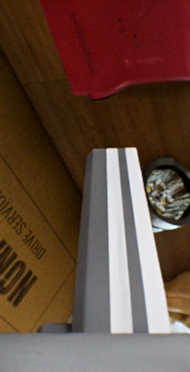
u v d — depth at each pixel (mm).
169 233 341
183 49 161
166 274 415
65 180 357
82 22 171
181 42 159
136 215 64
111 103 251
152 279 50
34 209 326
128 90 233
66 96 274
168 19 154
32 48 255
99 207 66
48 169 334
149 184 261
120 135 272
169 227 237
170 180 263
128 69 181
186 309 379
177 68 170
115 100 247
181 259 366
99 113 267
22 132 302
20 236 316
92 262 53
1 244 300
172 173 258
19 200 309
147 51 169
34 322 346
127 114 250
